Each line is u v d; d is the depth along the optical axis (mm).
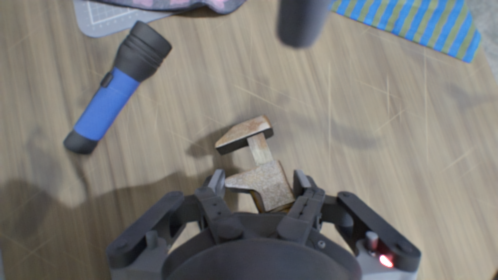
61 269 260
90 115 240
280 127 256
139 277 95
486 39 1102
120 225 259
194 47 271
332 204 139
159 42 238
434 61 250
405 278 91
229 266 55
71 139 241
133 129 268
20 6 294
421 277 232
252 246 60
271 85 261
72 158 270
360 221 115
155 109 268
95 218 262
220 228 97
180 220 142
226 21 271
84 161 269
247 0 272
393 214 239
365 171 245
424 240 235
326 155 249
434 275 231
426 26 252
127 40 234
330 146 250
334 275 57
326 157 249
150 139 266
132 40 230
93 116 241
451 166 239
